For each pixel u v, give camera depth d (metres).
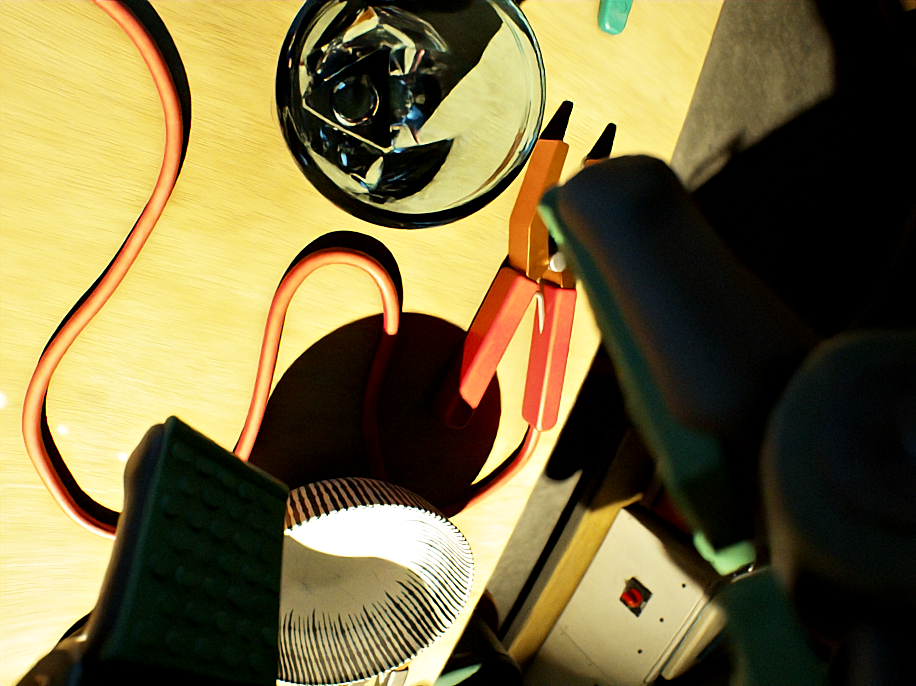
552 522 1.731
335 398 0.207
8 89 0.120
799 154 1.803
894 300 2.848
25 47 0.119
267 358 0.182
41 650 0.174
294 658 0.201
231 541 0.067
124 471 0.065
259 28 0.148
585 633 1.563
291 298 0.182
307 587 0.223
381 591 0.238
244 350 0.183
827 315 2.330
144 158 0.144
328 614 0.227
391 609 0.235
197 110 0.148
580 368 0.266
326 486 0.186
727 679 1.584
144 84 0.136
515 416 0.256
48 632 0.173
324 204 0.181
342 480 0.193
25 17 0.117
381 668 0.213
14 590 0.162
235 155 0.160
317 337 0.195
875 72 1.946
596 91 0.218
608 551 1.592
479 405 0.243
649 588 1.432
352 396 0.210
